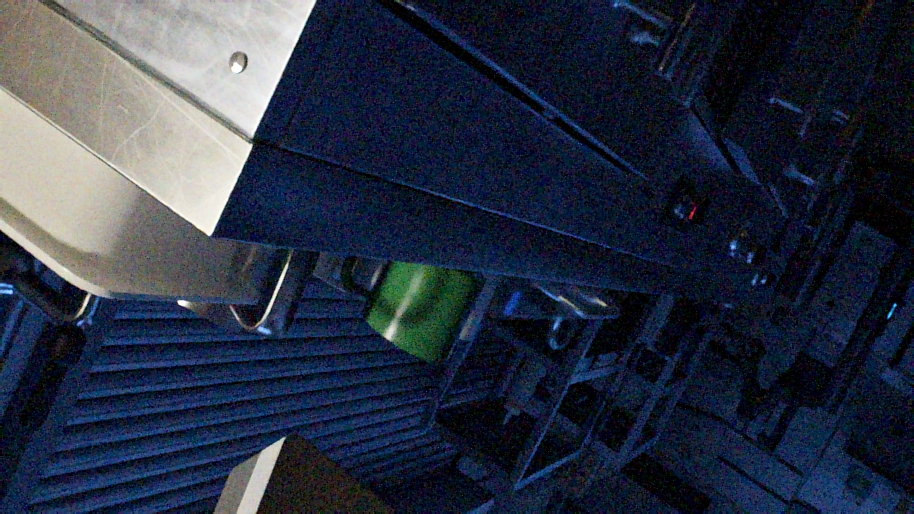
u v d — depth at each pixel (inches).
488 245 31.58
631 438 177.98
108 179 22.20
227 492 3.83
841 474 353.15
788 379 244.49
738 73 53.91
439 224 27.26
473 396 161.52
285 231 20.34
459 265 30.14
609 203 42.53
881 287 242.97
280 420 102.60
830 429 354.55
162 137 18.53
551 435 159.76
